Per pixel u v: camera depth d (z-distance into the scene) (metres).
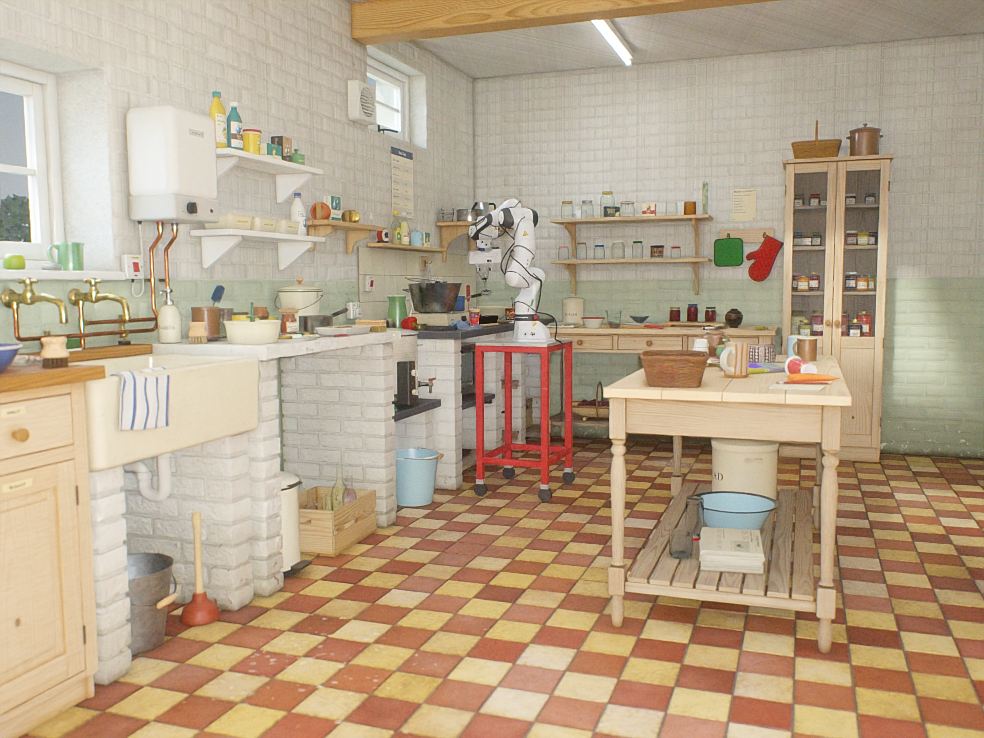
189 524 3.017
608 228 6.154
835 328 5.402
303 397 4.083
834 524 2.587
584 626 2.845
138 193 3.140
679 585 2.756
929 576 3.306
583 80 6.117
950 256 5.462
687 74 5.882
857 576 3.311
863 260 5.323
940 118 5.411
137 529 3.095
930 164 5.450
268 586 3.121
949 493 4.605
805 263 5.730
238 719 2.249
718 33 5.268
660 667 2.537
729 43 5.489
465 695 2.371
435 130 5.770
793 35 5.321
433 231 5.775
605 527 4.002
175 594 2.719
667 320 6.076
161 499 2.947
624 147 6.066
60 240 3.161
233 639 2.759
